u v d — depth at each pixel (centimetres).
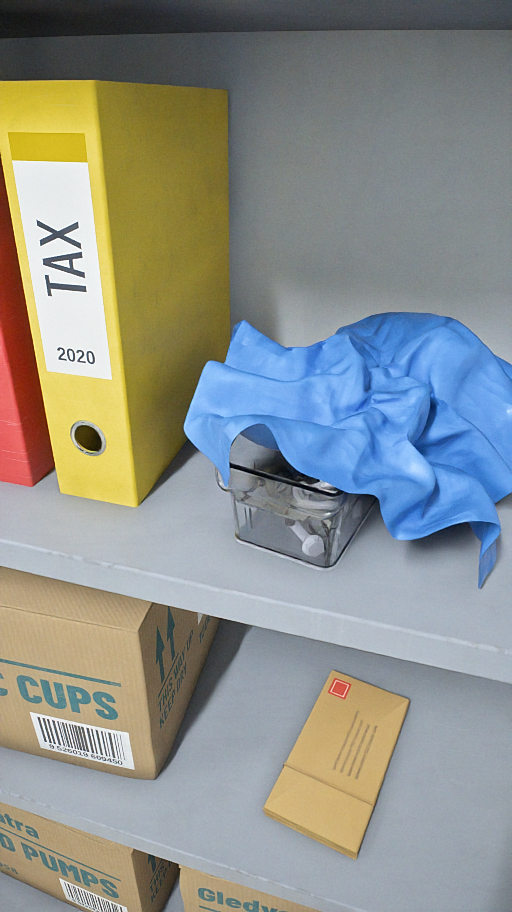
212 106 57.0
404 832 67.6
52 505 52.8
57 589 63.8
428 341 52.0
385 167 63.5
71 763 73.9
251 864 64.5
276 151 65.8
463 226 64.1
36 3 43.3
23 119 39.0
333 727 77.7
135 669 61.8
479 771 74.0
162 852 66.7
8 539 48.6
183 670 76.3
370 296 70.5
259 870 64.0
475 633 40.6
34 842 86.9
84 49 66.3
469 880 63.3
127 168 42.4
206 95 55.1
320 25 54.6
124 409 47.9
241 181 68.4
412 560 47.0
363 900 61.6
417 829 67.9
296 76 61.8
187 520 51.1
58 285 44.2
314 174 65.8
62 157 39.4
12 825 86.8
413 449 42.7
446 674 86.8
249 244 71.6
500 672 40.2
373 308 71.1
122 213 42.6
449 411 49.5
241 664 88.0
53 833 83.1
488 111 58.5
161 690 68.4
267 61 61.8
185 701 79.5
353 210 66.5
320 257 70.0
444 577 45.4
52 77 68.7
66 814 69.1
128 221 43.7
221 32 61.7
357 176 64.7
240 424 38.7
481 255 64.9
